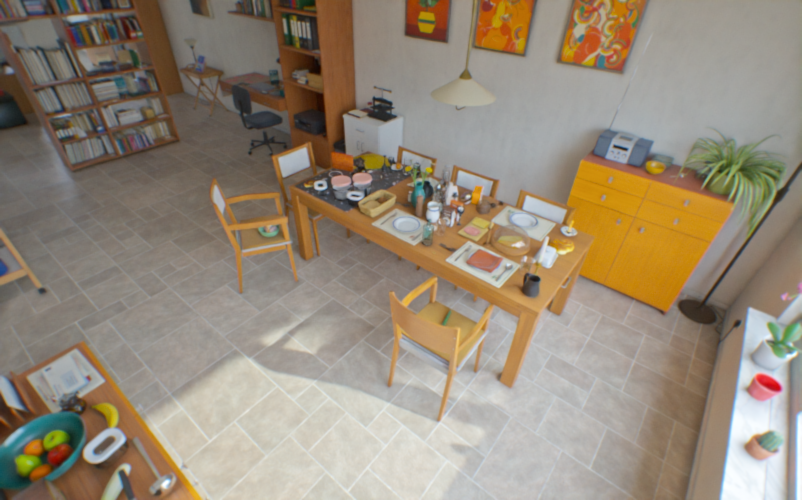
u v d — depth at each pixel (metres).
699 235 2.807
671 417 2.551
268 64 5.688
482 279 2.416
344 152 4.867
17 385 1.657
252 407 2.539
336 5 4.145
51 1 4.209
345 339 2.991
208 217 4.256
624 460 2.329
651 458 2.342
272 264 3.663
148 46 5.048
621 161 3.050
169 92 7.515
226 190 4.722
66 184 4.747
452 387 2.688
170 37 7.095
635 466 2.304
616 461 2.324
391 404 2.578
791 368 1.986
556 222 2.945
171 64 7.347
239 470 2.236
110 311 3.159
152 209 4.355
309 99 5.274
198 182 4.861
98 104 4.892
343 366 2.800
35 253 3.710
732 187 2.655
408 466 2.274
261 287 3.418
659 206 2.884
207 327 3.052
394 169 3.543
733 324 2.828
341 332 3.044
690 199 2.739
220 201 3.134
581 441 2.413
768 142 2.680
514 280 2.421
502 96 3.708
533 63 3.398
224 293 3.349
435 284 2.559
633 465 2.308
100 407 1.631
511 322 3.166
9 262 3.235
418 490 2.175
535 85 3.473
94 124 4.958
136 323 3.067
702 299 3.409
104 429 1.591
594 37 3.002
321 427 2.445
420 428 2.455
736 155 2.819
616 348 2.983
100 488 1.421
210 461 2.270
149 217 4.230
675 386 2.734
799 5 2.315
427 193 3.154
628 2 2.778
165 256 3.719
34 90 4.577
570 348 2.974
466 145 4.209
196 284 3.428
